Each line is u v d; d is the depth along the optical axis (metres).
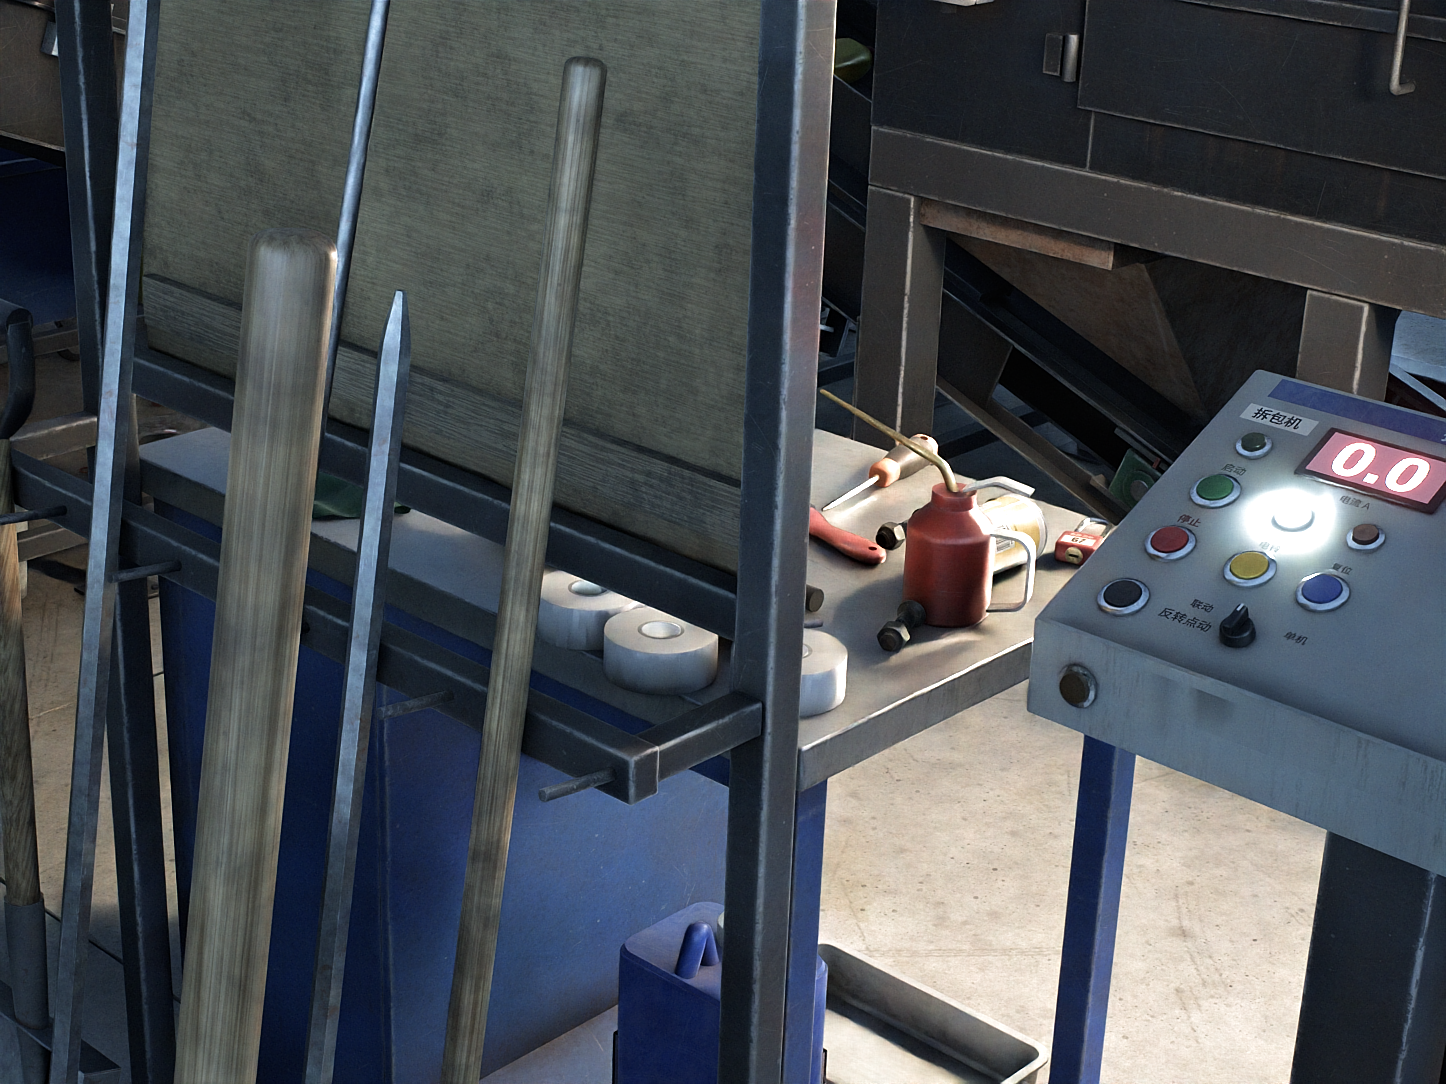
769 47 1.632
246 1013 0.843
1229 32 3.341
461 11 1.923
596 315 1.905
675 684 1.932
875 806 3.531
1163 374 3.961
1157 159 3.486
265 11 2.102
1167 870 3.381
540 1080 2.529
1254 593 1.854
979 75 3.668
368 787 2.319
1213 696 1.797
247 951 0.835
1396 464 1.916
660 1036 2.312
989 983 3.087
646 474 1.890
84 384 2.370
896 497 2.382
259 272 0.771
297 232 0.775
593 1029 2.623
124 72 1.982
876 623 2.085
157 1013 2.639
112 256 2.018
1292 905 3.301
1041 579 2.193
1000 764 3.674
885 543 2.236
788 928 1.948
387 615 2.224
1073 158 3.587
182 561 2.046
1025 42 3.594
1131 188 3.530
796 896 1.940
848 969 2.683
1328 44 3.241
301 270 0.769
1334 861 1.955
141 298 5.828
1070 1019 2.412
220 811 0.818
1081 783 2.322
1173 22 3.399
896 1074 2.557
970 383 4.266
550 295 1.662
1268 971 3.138
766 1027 1.925
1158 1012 3.037
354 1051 2.463
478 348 2.018
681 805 2.659
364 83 1.833
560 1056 2.572
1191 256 3.488
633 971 2.315
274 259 0.767
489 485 2.008
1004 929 3.215
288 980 2.518
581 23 1.832
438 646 1.865
